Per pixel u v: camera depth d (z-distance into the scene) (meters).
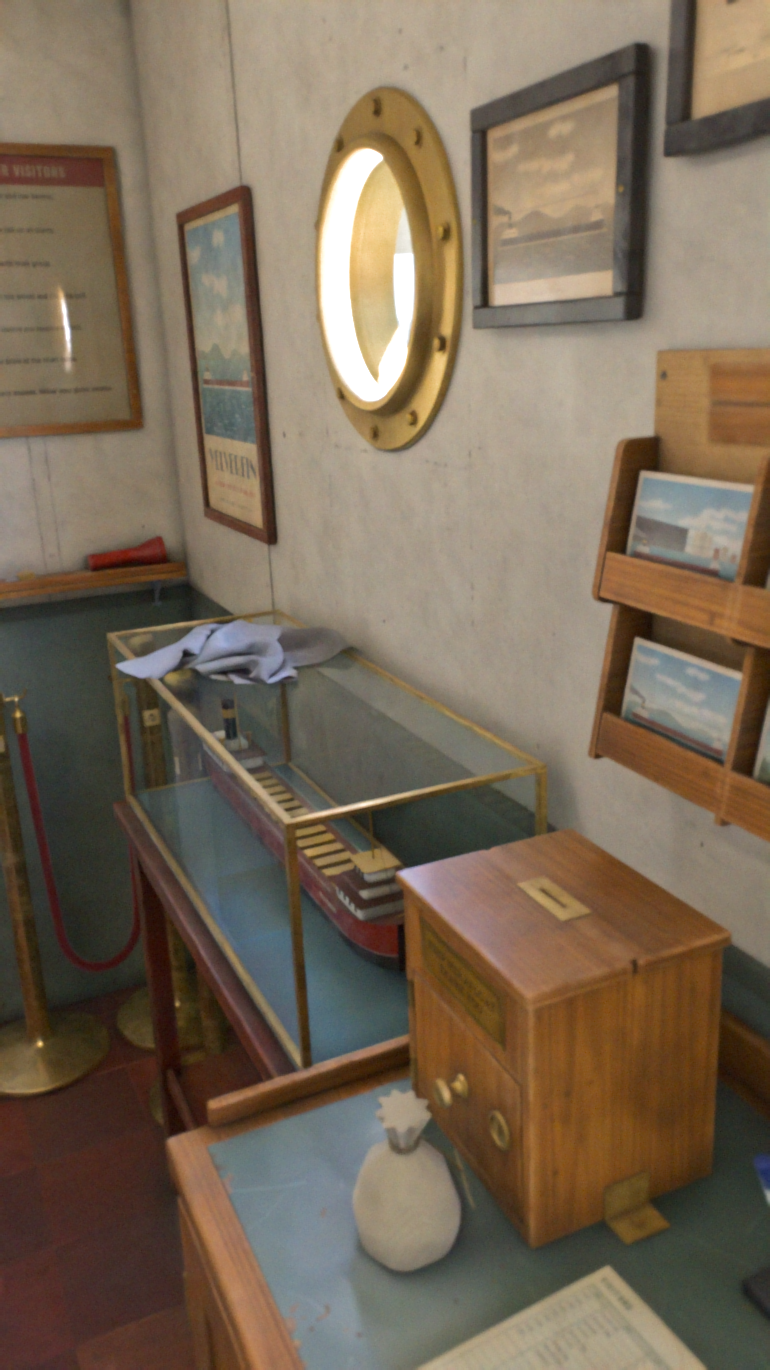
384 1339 0.757
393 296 1.576
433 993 0.911
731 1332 0.752
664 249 0.928
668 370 0.929
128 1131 2.295
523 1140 0.803
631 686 0.994
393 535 1.507
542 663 1.210
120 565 2.462
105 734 2.605
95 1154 2.236
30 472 2.382
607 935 0.820
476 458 1.267
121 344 2.387
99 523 2.471
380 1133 0.947
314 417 1.699
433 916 0.872
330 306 1.534
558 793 1.224
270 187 1.708
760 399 0.461
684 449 0.926
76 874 2.667
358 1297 0.789
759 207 0.828
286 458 1.843
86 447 2.417
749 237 0.841
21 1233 2.050
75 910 2.690
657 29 0.897
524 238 1.088
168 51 2.054
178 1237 2.021
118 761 2.636
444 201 1.221
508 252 1.117
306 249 1.619
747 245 0.844
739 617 0.815
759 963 0.964
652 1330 0.739
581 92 0.964
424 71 1.235
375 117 1.336
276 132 1.650
